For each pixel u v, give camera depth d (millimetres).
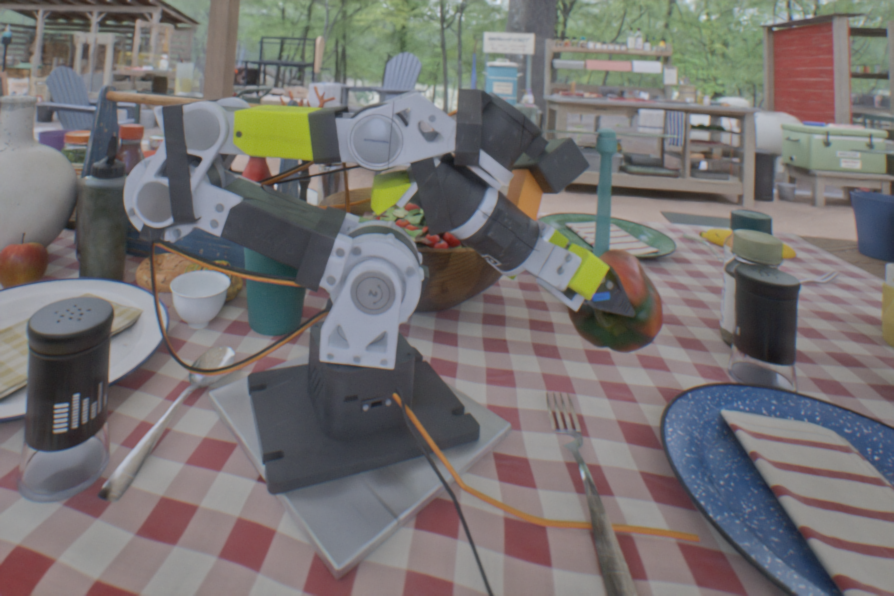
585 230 923
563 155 396
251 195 405
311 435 346
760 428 370
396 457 333
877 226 803
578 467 345
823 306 617
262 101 5874
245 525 285
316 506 292
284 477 305
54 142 942
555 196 4103
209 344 491
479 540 283
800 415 381
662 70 9961
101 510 285
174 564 255
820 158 3944
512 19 8436
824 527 278
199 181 383
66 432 295
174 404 379
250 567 258
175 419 376
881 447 343
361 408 349
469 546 278
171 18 10966
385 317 357
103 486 302
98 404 313
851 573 246
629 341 369
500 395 432
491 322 572
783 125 4340
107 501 292
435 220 374
